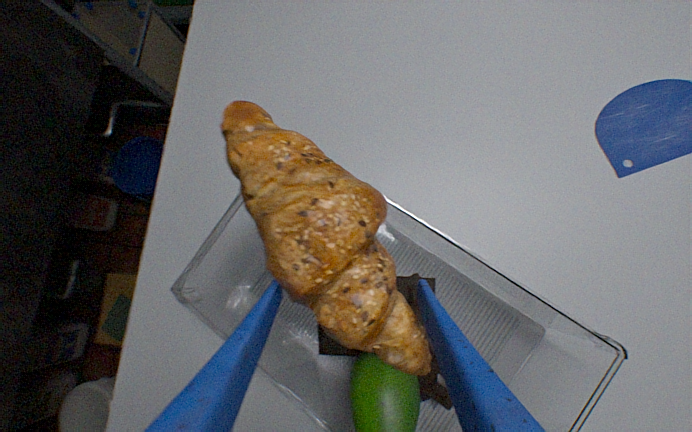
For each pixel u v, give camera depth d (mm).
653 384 310
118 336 1139
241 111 151
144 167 1328
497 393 82
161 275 419
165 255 423
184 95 462
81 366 1318
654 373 311
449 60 403
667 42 362
